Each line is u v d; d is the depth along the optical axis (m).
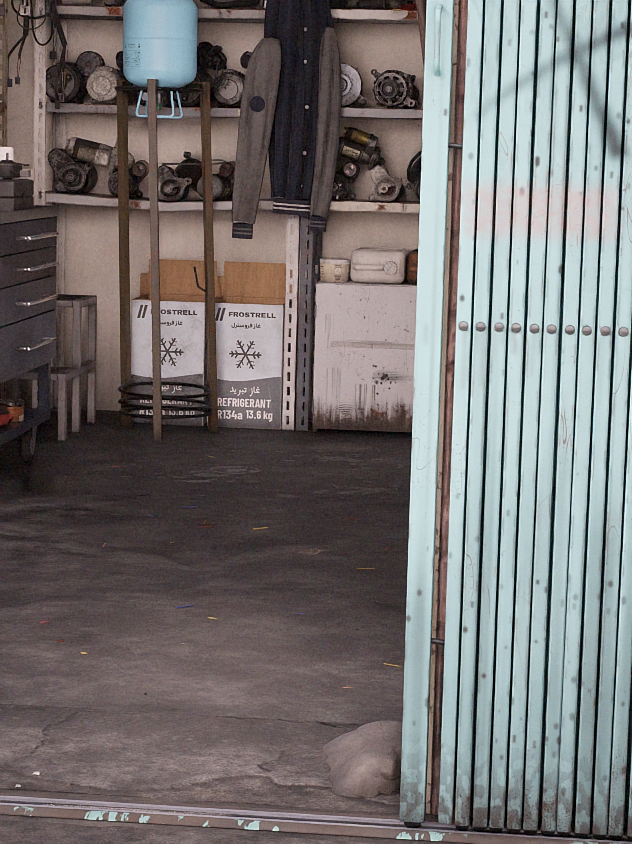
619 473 2.843
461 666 2.906
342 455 6.476
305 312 6.943
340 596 4.467
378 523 5.335
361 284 6.902
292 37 6.738
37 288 5.932
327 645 4.029
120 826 2.940
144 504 5.520
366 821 2.985
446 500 2.971
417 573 2.893
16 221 5.655
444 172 2.813
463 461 2.865
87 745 3.320
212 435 6.836
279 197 7.220
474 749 2.979
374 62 7.120
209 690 3.678
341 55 7.129
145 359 7.034
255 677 3.775
